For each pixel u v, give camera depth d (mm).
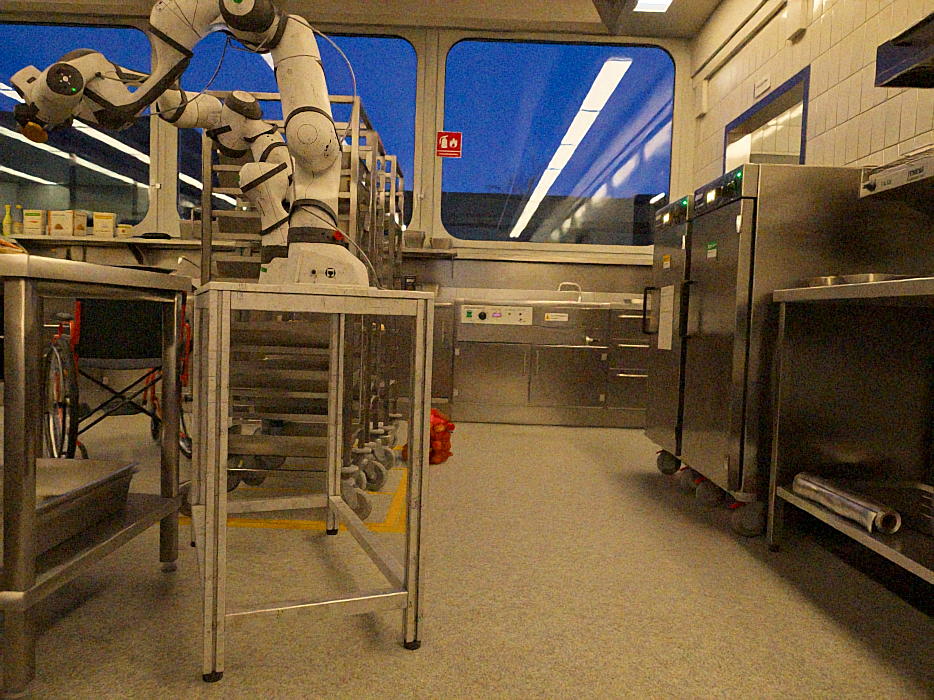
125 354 3333
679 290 3145
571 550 2366
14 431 1328
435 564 2188
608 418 5125
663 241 3431
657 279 3516
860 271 2472
